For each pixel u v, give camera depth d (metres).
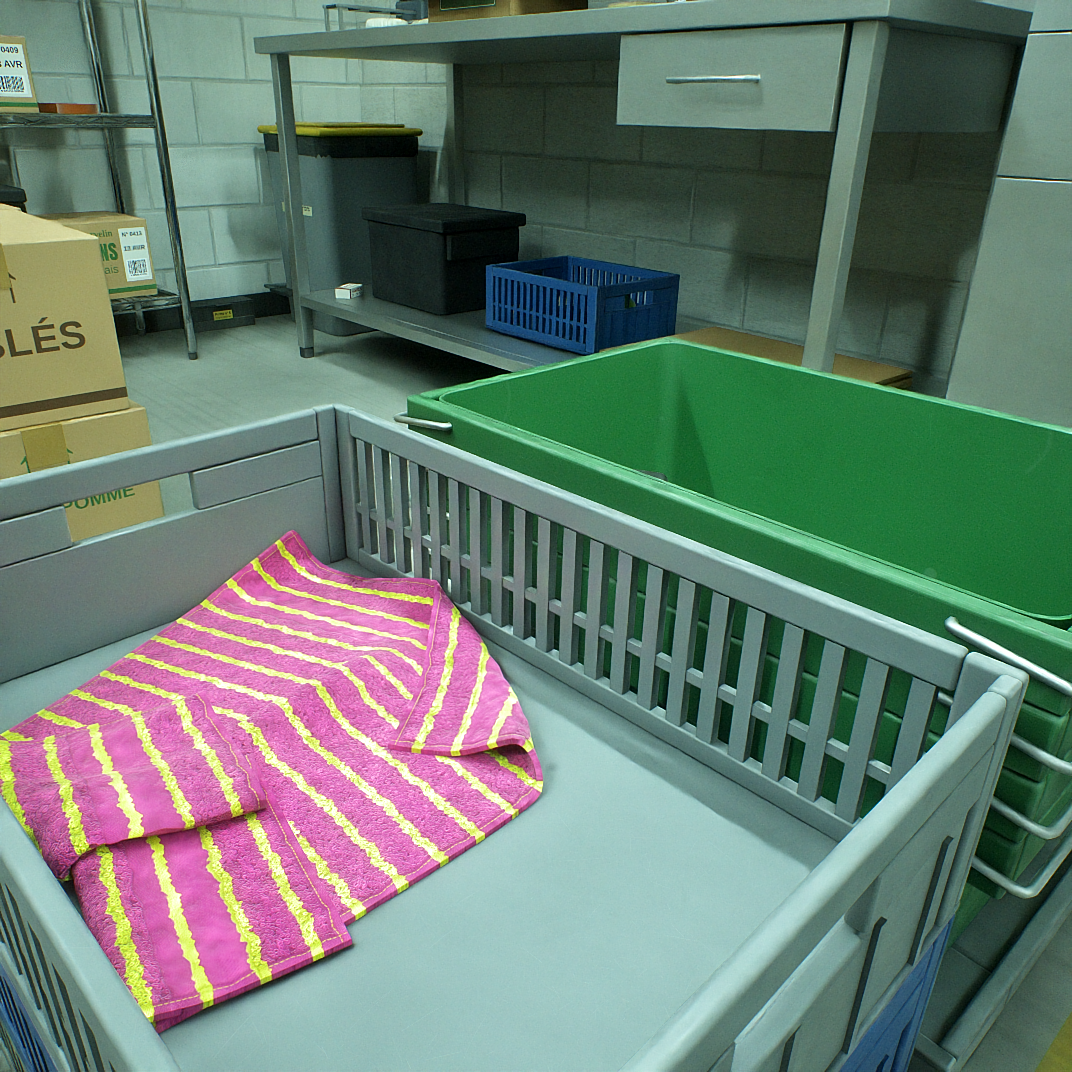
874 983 0.426
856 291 2.166
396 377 2.696
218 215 3.191
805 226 2.216
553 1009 0.440
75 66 2.750
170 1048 0.418
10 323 1.072
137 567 0.722
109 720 0.625
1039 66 1.350
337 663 0.699
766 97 1.451
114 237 2.618
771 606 0.526
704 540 0.636
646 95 1.619
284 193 2.671
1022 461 0.823
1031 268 1.435
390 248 2.631
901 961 0.455
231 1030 0.427
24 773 0.559
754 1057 0.322
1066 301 1.412
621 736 0.632
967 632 0.505
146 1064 0.252
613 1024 0.433
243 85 3.101
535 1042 0.424
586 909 0.495
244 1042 0.421
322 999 0.442
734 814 0.564
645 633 0.609
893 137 2.001
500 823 0.548
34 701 0.657
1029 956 0.686
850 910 0.371
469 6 2.024
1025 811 0.516
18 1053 0.595
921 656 0.467
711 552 0.550
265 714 0.610
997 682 0.429
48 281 1.084
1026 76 1.366
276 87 2.539
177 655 0.707
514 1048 0.421
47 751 0.589
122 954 0.444
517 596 0.699
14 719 0.637
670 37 1.549
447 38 1.930
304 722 0.616
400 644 0.718
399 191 3.092
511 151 2.890
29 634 0.678
